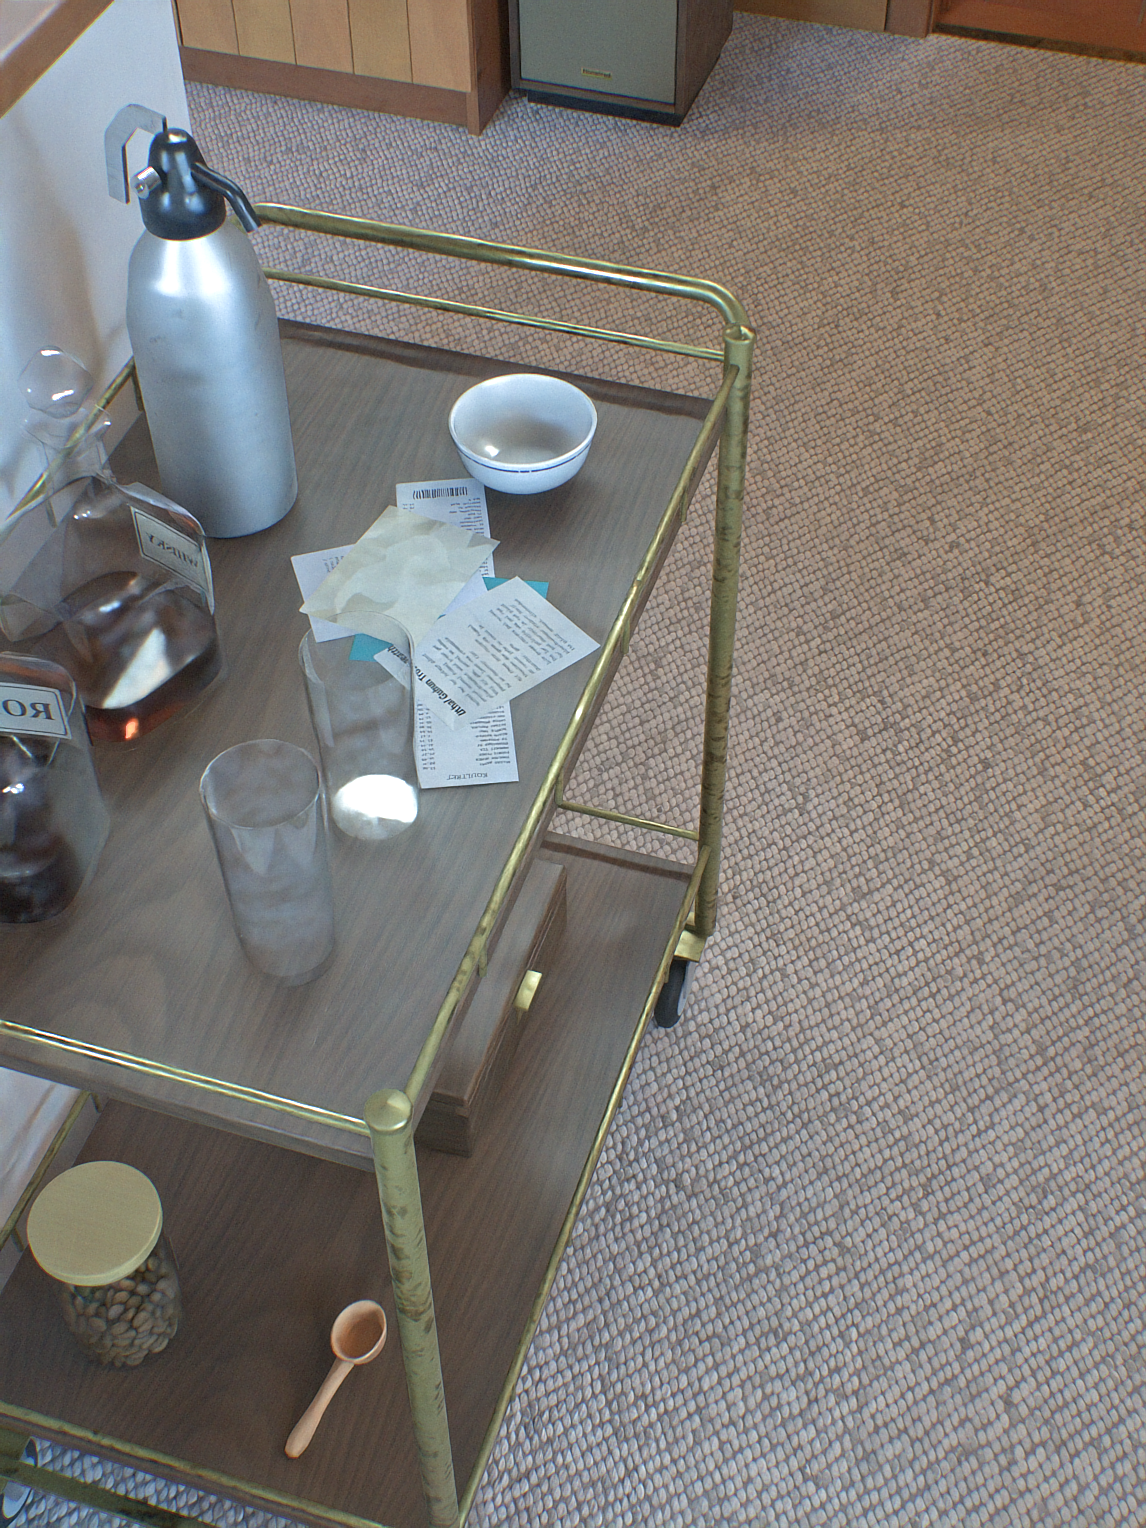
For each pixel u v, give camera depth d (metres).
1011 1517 1.746
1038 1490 1.761
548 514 1.482
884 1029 2.082
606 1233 1.931
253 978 1.208
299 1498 1.518
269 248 3.022
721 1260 1.910
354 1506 1.554
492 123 3.246
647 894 1.946
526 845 1.225
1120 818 2.266
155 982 1.207
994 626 2.472
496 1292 1.671
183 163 1.281
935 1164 1.976
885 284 2.944
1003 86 3.303
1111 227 3.033
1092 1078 2.040
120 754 1.329
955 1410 1.810
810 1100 2.026
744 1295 1.886
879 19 3.409
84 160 1.487
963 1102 2.023
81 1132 1.864
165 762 1.324
